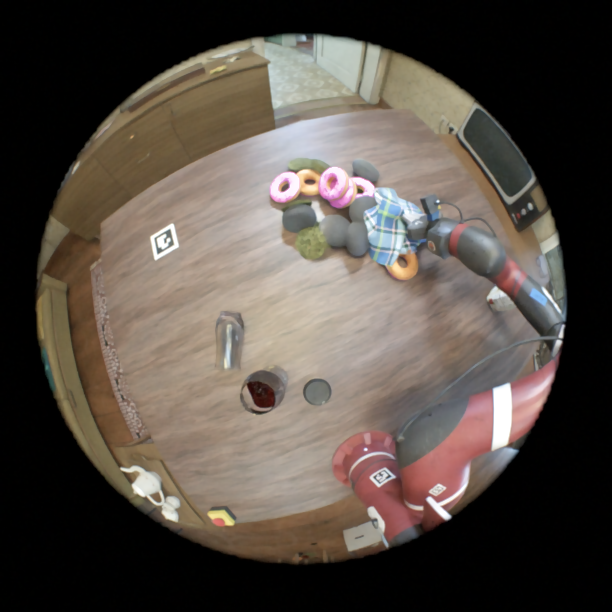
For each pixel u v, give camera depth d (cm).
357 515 112.5
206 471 57.6
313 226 69.5
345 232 64.8
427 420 29.1
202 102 88.4
